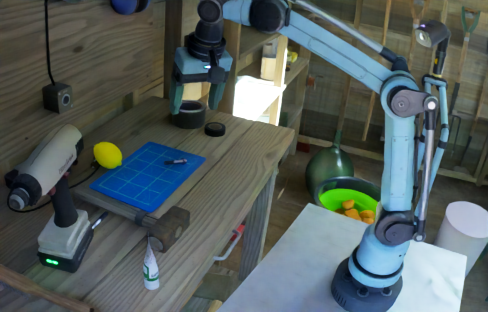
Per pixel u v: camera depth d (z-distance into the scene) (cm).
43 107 93.3
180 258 70.5
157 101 139.2
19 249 66.6
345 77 279.2
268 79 211.1
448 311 67.2
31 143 91.6
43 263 62.9
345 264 78.6
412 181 62.6
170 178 94.8
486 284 157.5
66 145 61.6
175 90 73.6
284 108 265.4
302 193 242.2
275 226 211.6
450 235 160.5
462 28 228.4
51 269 63.5
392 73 60.3
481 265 171.9
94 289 60.8
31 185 50.9
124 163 99.5
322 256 87.3
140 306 58.7
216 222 81.2
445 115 79.6
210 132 116.8
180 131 118.9
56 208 64.0
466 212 167.3
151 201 85.8
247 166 102.8
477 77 234.0
